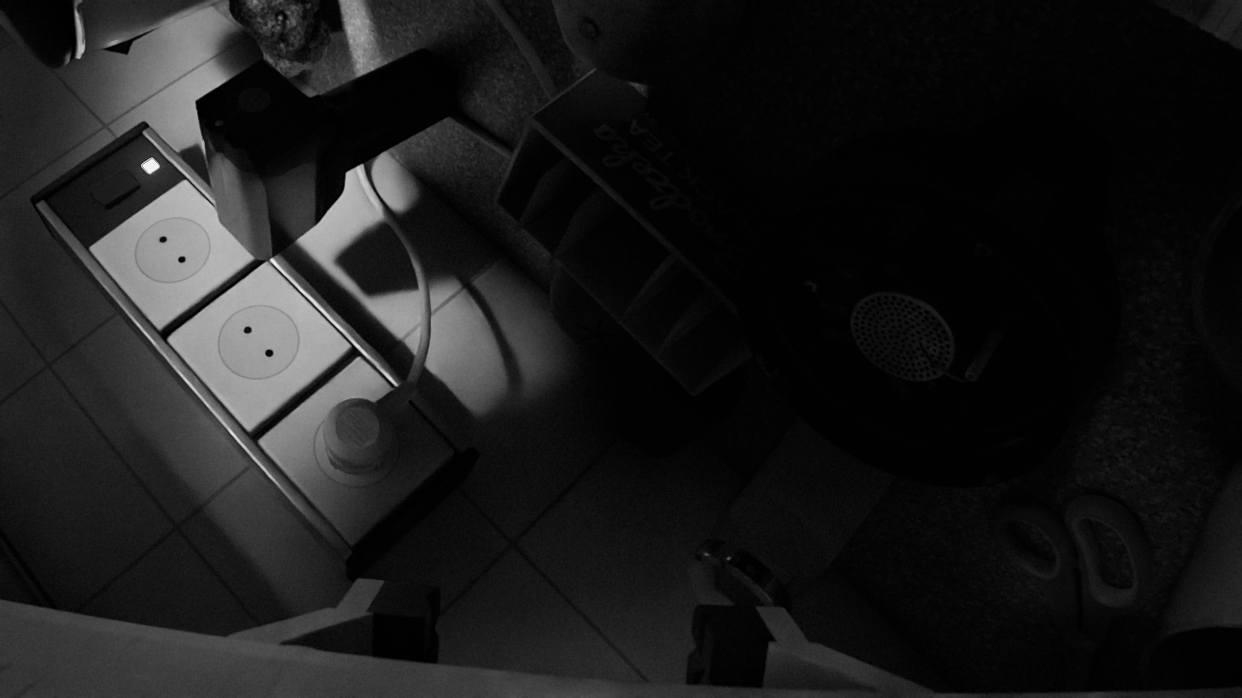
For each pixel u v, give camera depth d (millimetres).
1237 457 207
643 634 456
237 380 464
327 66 576
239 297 485
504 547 477
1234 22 101
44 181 579
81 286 544
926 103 247
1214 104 166
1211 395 212
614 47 275
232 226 438
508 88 434
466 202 554
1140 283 216
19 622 90
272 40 501
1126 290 222
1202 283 134
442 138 523
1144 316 221
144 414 507
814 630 456
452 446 454
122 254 496
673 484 494
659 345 391
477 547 477
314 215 445
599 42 279
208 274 491
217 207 437
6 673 77
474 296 545
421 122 466
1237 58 154
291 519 482
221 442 501
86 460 494
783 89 294
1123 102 189
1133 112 188
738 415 460
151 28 289
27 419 504
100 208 514
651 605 463
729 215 336
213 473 492
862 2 243
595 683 78
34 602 450
